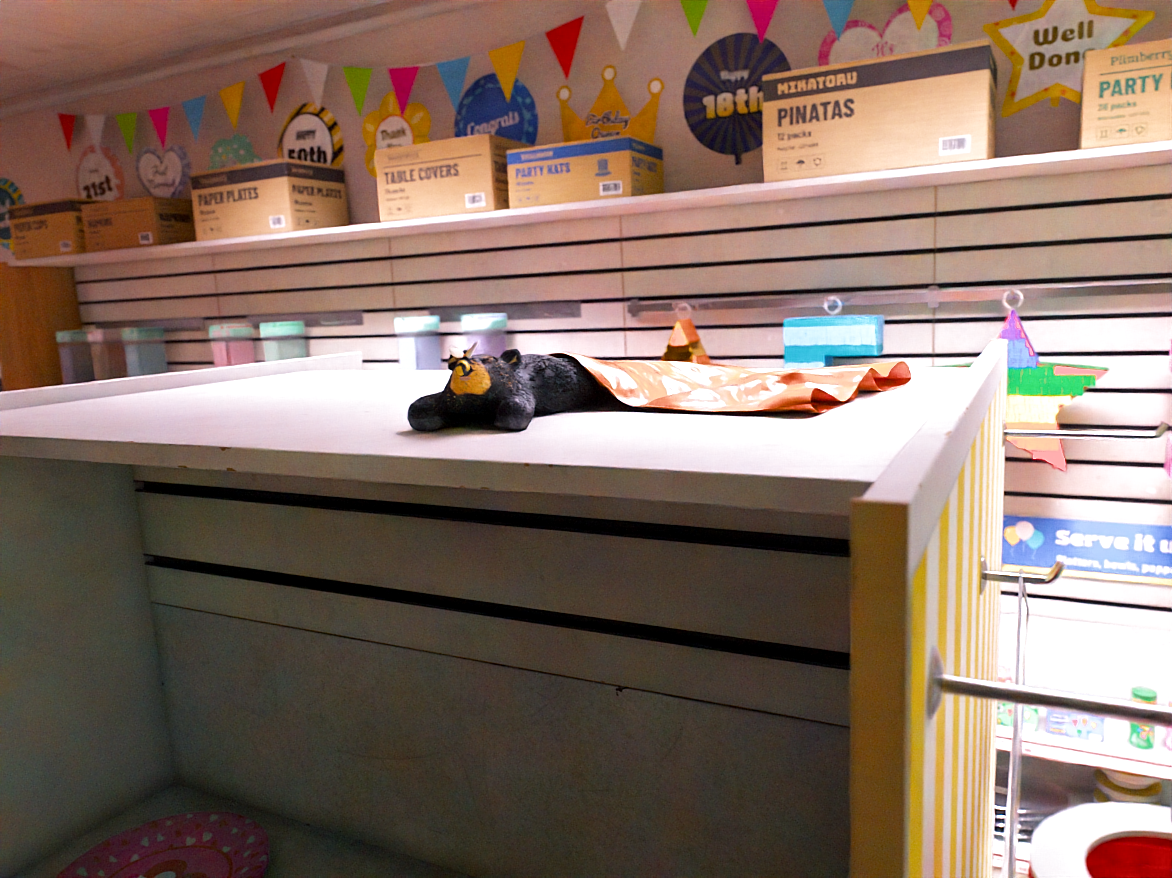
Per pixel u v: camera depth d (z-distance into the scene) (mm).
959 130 2150
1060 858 376
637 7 2751
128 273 4102
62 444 742
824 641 751
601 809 888
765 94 2350
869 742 322
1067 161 2083
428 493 923
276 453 627
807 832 788
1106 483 2399
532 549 874
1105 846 417
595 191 2634
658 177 2779
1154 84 1963
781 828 799
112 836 1041
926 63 2159
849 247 2605
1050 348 2407
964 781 612
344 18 3328
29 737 1039
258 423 774
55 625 1062
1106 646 2466
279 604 1057
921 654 353
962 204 2448
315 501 1019
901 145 2216
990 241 2431
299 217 3219
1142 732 2195
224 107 3683
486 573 906
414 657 971
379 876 990
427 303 3344
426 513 946
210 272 3871
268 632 1075
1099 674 2486
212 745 1163
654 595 819
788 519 748
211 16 3308
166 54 3756
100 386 1103
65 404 1036
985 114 2118
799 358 2534
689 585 801
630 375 773
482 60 3088
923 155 2196
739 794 813
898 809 321
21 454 772
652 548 812
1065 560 2472
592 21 2878
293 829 1087
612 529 843
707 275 2819
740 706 798
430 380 1126
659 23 2777
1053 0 2283
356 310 3517
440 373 1230
